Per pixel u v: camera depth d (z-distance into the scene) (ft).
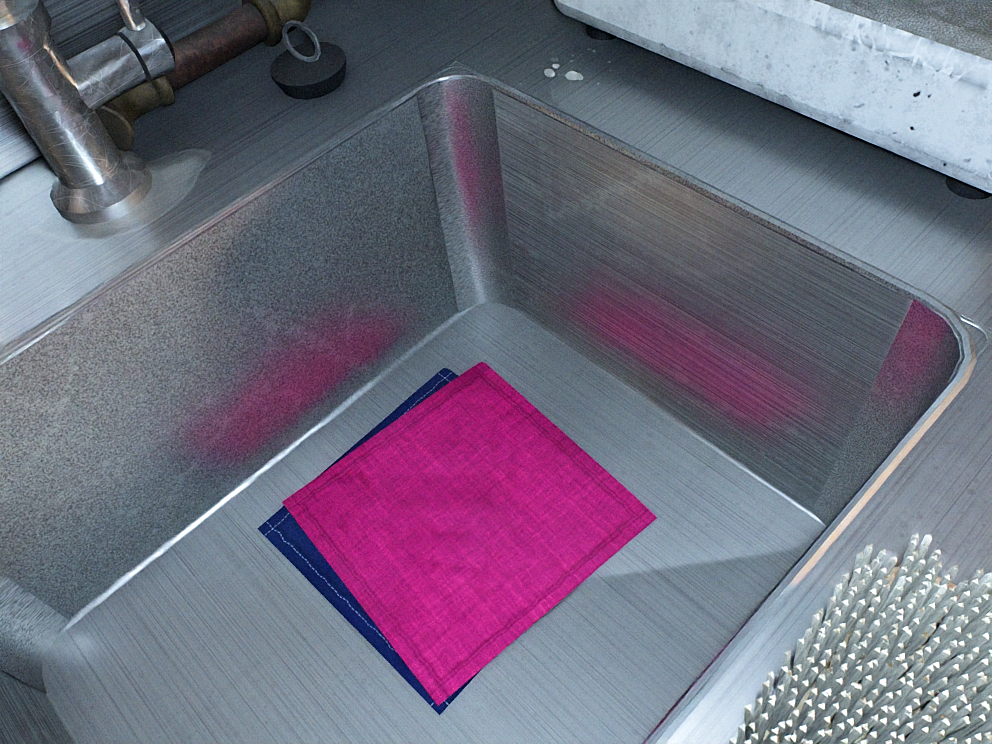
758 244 1.248
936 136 1.112
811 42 1.161
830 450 1.434
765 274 1.278
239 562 1.665
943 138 1.106
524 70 1.498
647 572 1.559
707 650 1.460
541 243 1.713
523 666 1.479
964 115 1.066
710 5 1.245
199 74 1.494
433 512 1.674
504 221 1.760
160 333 1.395
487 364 1.900
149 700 1.515
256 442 1.731
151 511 1.619
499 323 1.971
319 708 1.473
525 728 1.415
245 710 1.485
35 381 1.274
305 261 1.543
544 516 1.642
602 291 1.655
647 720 1.402
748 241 1.260
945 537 0.890
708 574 1.543
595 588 1.551
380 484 1.728
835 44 1.136
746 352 1.435
